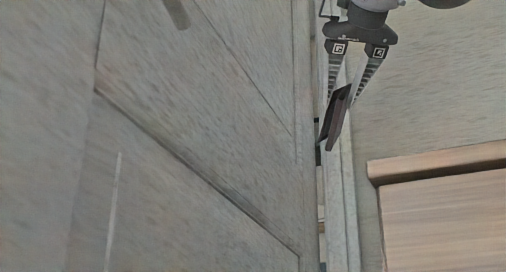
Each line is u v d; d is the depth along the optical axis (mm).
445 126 1162
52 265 402
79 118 458
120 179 506
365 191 1178
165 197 579
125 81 535
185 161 647
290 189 1018
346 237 1144
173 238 582
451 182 616
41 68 423
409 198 628
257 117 900
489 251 571
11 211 373
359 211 1166
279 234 928
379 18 875
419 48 1261
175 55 647
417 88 1223
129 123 551
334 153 1234
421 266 593
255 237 832
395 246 613
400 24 1308
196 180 676
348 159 1206
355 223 1142
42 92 420
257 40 972
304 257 1043
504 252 565
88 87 476
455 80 1193
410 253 603
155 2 620
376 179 650
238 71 867
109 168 499
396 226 622
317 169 1234
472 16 1237
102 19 515
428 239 601
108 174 497
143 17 588
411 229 613
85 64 477
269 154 931
